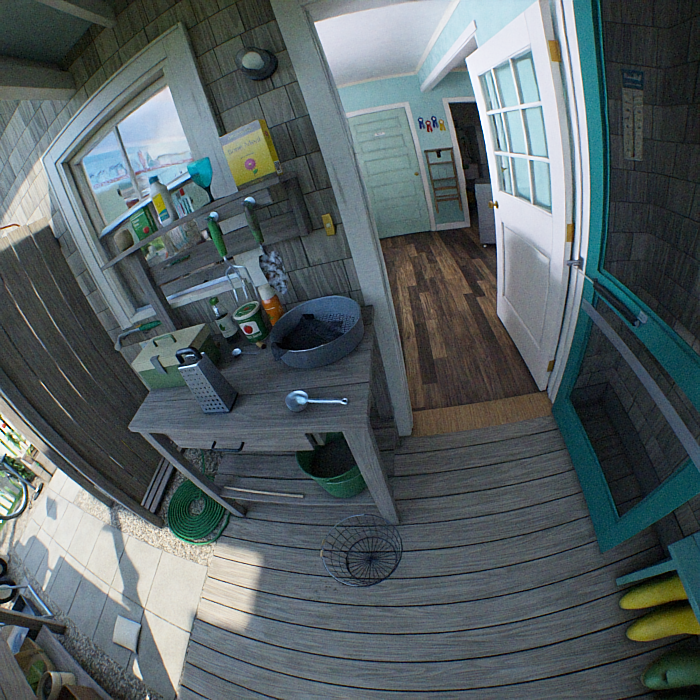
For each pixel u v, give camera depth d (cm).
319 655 78.3
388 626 84.9
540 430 136.6
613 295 72.5
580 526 87.7
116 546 134.6
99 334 132.9
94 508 164.6
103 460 121.2
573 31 35.4
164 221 82.1
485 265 297.3
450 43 129.6
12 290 75.2
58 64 43.4
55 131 63.1
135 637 80.7
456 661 63.5
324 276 109.4
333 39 141.0
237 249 98.3
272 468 137.1
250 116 71.7
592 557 73.6
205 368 79.1
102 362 133.5
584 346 101.5
